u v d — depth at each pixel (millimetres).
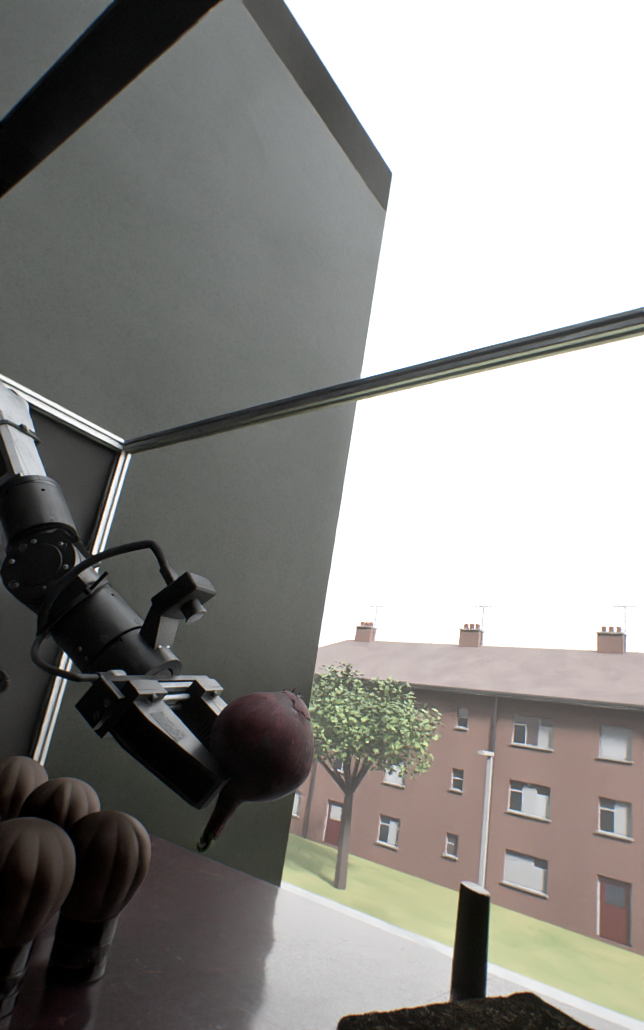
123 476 1018
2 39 965
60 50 1052
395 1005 366
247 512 1375
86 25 1099
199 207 1311
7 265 950
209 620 1257
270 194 1521
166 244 1226
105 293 1099
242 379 1390
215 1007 330
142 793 1092
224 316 1354
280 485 1478
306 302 1619
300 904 529
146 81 1209
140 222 1175
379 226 1992
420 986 398
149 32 374
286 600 1467
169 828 1136
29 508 469
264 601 1402
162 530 1172
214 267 1338
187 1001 331
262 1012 332
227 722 371
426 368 672
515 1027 320
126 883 344
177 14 361
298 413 796
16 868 291
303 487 1554
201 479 1265
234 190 1409
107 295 1102
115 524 1086
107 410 1087
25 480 485
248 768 357
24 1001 304
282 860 1391
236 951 408
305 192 1650
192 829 1181
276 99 1569
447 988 402
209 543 1272
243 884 561
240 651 1326
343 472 1712
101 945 341
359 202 1893
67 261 1038
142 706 361
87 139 1087
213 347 1319
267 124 1530
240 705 379
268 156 1525
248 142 1463
